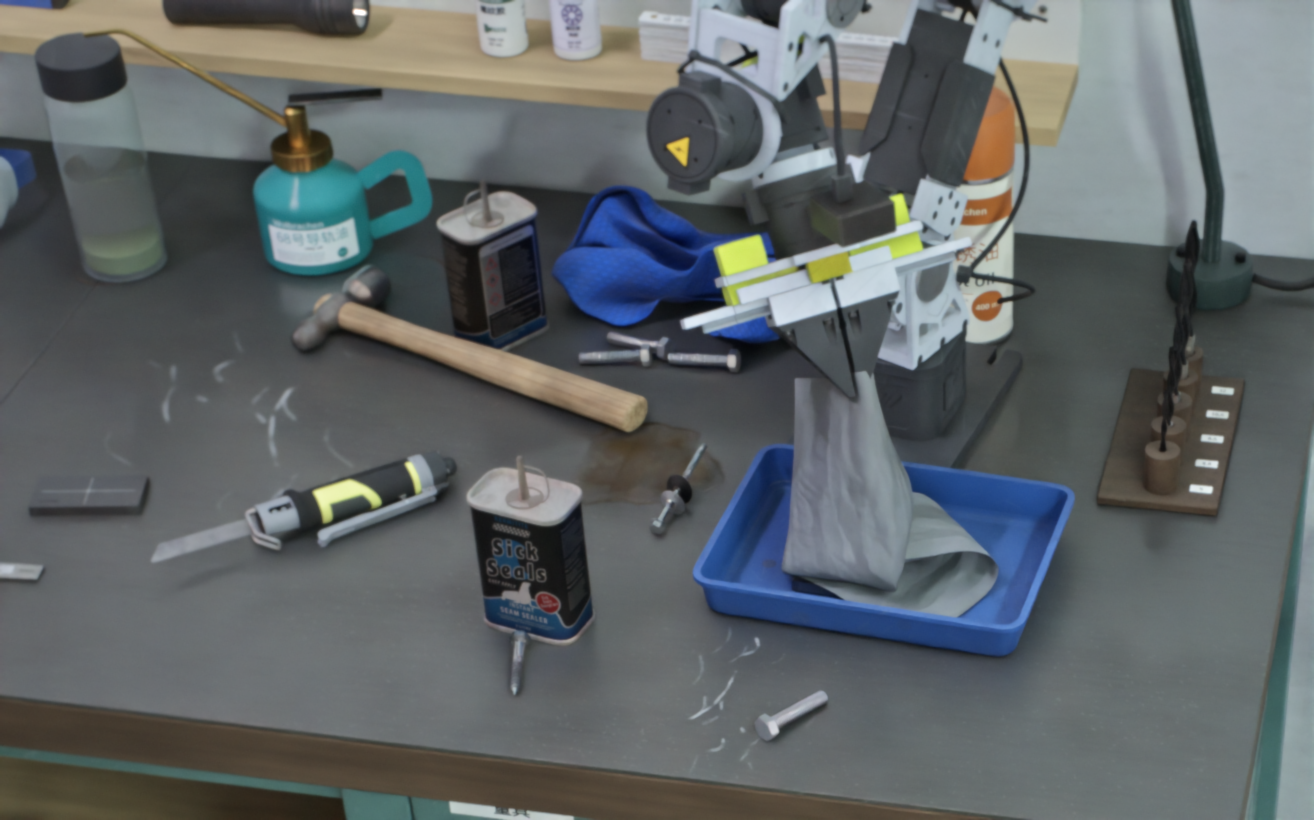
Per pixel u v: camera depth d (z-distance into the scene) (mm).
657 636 2028
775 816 1920
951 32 2069
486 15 2308
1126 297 2366
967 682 1986
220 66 2344
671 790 1923
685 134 1857
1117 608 2049
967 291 2273
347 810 2058
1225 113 2344
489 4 2301
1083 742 1937
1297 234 2404
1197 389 2240
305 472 2183
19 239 2444
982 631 1986
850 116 2264
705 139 1850
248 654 2015
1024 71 2309
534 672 1998
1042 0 2288
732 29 1870
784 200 1926
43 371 2290
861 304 1953
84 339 2325
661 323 2340
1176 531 2119
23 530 2128
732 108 1859
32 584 2078
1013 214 2194
